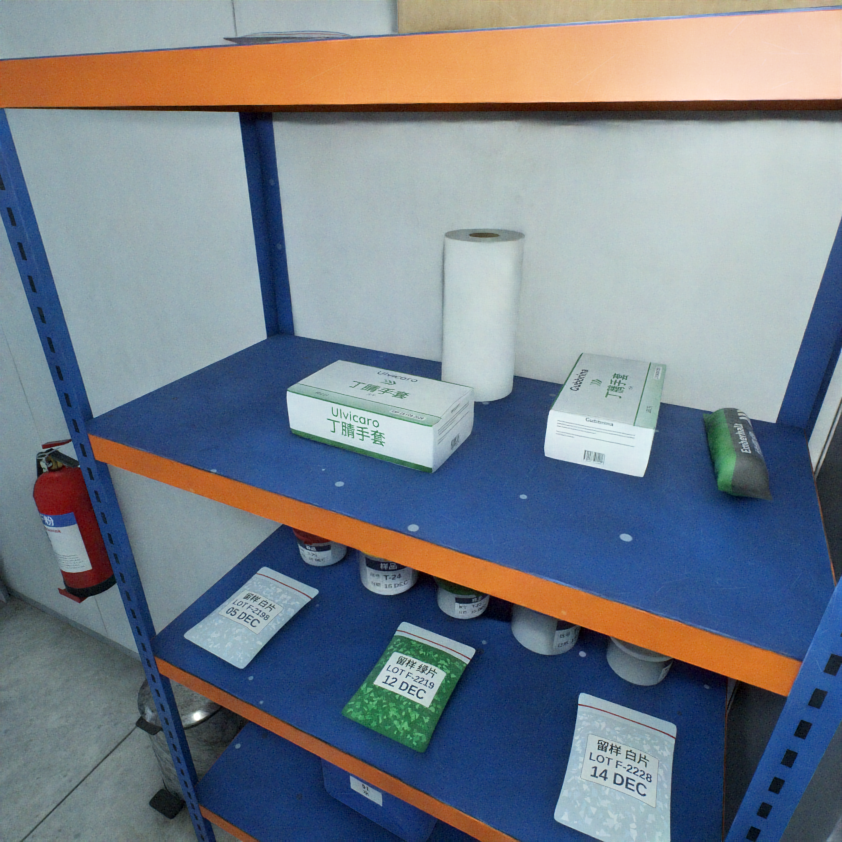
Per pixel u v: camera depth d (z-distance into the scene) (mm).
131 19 1004
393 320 1020
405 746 828
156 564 1754
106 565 1696
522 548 566
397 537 592
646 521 605
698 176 731
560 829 732
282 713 874
